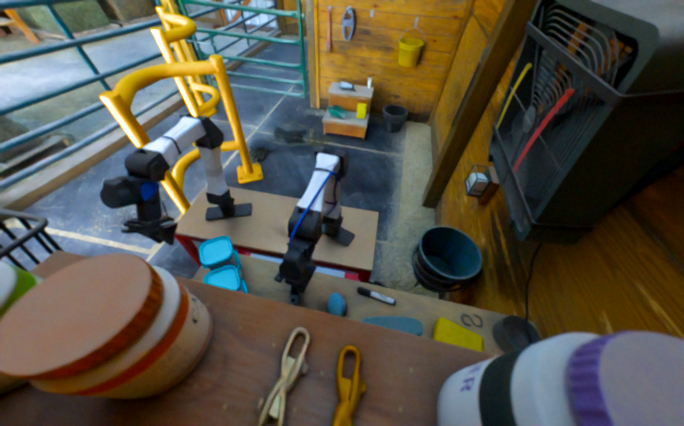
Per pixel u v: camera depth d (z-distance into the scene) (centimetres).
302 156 271.4
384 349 28.1
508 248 101.9
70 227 197.1
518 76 78.8
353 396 24.3
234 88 376.2
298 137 295.6
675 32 35.5
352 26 261.3
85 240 190.0
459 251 130.3
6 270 22.8
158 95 348.6
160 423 23.4
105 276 19.5
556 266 76.4
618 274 59.3
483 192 124.3
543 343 15.2
